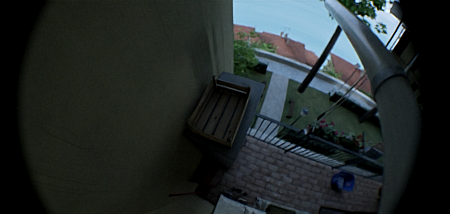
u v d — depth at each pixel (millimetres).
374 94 142
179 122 775
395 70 82
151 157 604
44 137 111
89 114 250
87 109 240
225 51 1040
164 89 548
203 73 838
